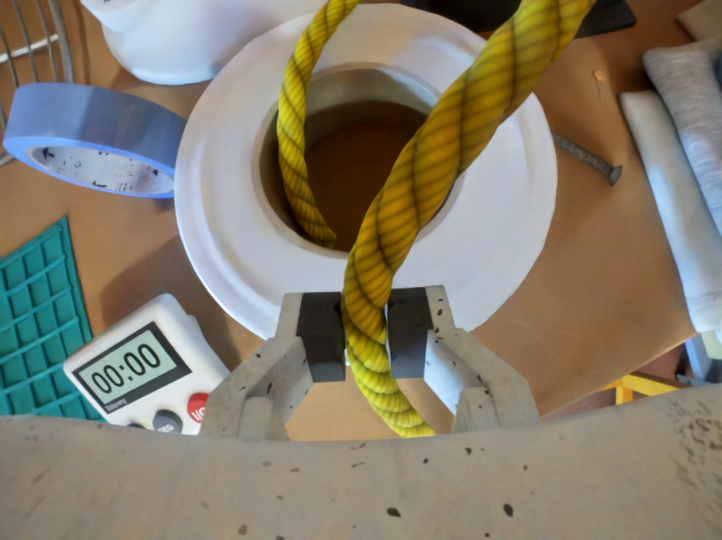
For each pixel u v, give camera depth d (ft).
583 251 0.591
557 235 0.597
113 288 0.651
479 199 0.439
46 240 0.663
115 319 0.644
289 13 0.621
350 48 0.474
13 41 0.754
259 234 0.452
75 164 0.544
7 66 0.748
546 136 0.440
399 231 0.222
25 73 0.741
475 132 0.181
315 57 0.442
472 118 0.178
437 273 0.433
